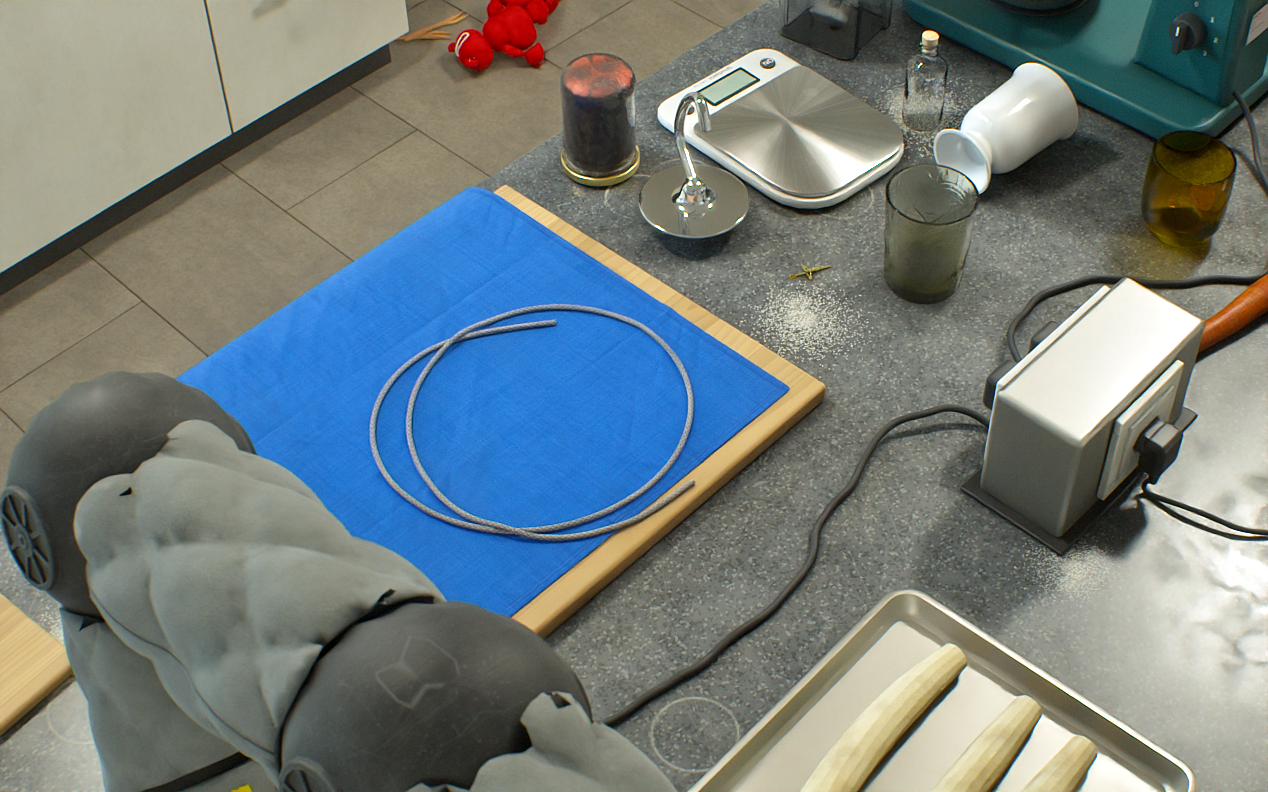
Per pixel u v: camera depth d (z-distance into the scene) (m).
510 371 1.480
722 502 1.408
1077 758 1.212
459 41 3.256
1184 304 1.559
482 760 0.546
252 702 0.587
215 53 2.911
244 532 0.622
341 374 1.479
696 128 1.697
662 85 1.777
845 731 1.233
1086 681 1.288
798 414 1.456
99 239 3.000
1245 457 1.435
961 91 1.769
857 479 1.417
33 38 2.612
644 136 1.721
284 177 3.105
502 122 3.203
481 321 1.512
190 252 2.974
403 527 1.367
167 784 0.698
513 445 1.423
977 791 1.195
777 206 1.649
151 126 2.879
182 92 2.893
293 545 0.616
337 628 0.583
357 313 1.528
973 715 1.268
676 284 1.579
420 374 1.478
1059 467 1.326
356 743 0.546
